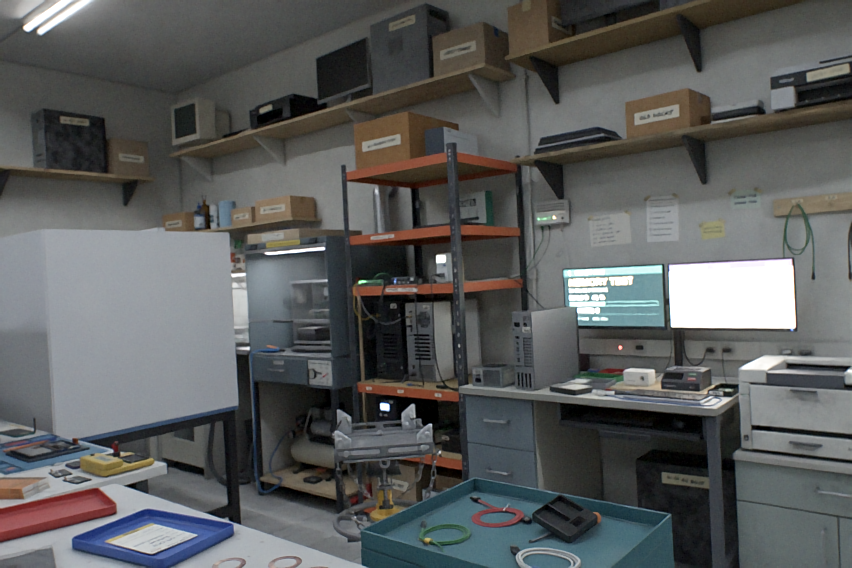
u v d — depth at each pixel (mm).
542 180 3501
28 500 1677
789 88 2465
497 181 3677
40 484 1749
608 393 2670
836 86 2454
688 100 2754
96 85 5175
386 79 3847
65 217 4969
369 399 4379
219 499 4059
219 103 5295
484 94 3538
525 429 2853
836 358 2530
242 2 3935
